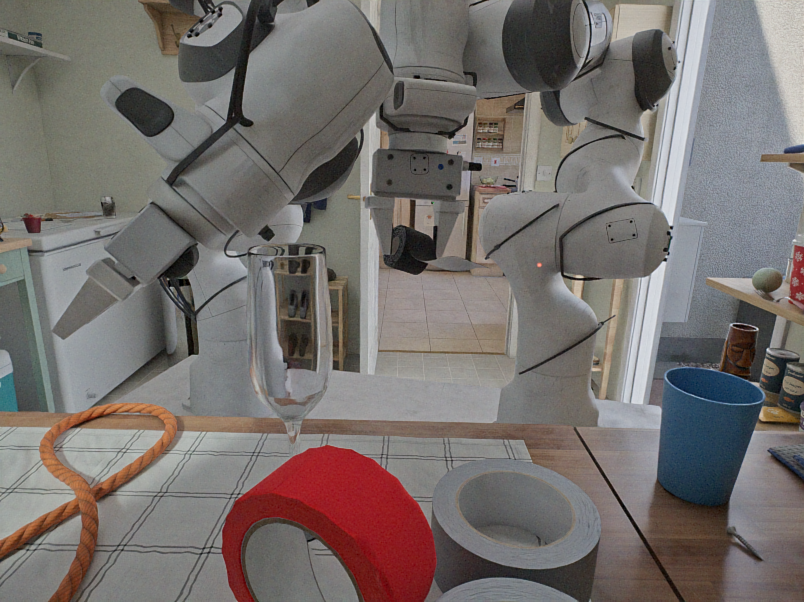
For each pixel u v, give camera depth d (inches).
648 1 91.89
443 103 17.12
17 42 90.93
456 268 18.56
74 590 12.84
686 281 99.25
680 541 15.49
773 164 113.17
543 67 19.40
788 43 106.65
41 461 18.54
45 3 104.74
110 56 107.39
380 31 19.61
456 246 213.48
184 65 15.50
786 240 117.69
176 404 35.42
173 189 13.47
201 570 13.91
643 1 93.85
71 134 111.57
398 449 19.83
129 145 112.18
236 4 15.03
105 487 16.67
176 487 17.31
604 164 28.40
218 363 32.29
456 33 18.93
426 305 167.57
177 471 18.17
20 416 21.66
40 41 99.69
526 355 28.86
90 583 13.36
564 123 35.33
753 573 14.35
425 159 19.94
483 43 20.21
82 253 88.83
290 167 14.00
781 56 107.31
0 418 21.46
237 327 31.90
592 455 20.02
